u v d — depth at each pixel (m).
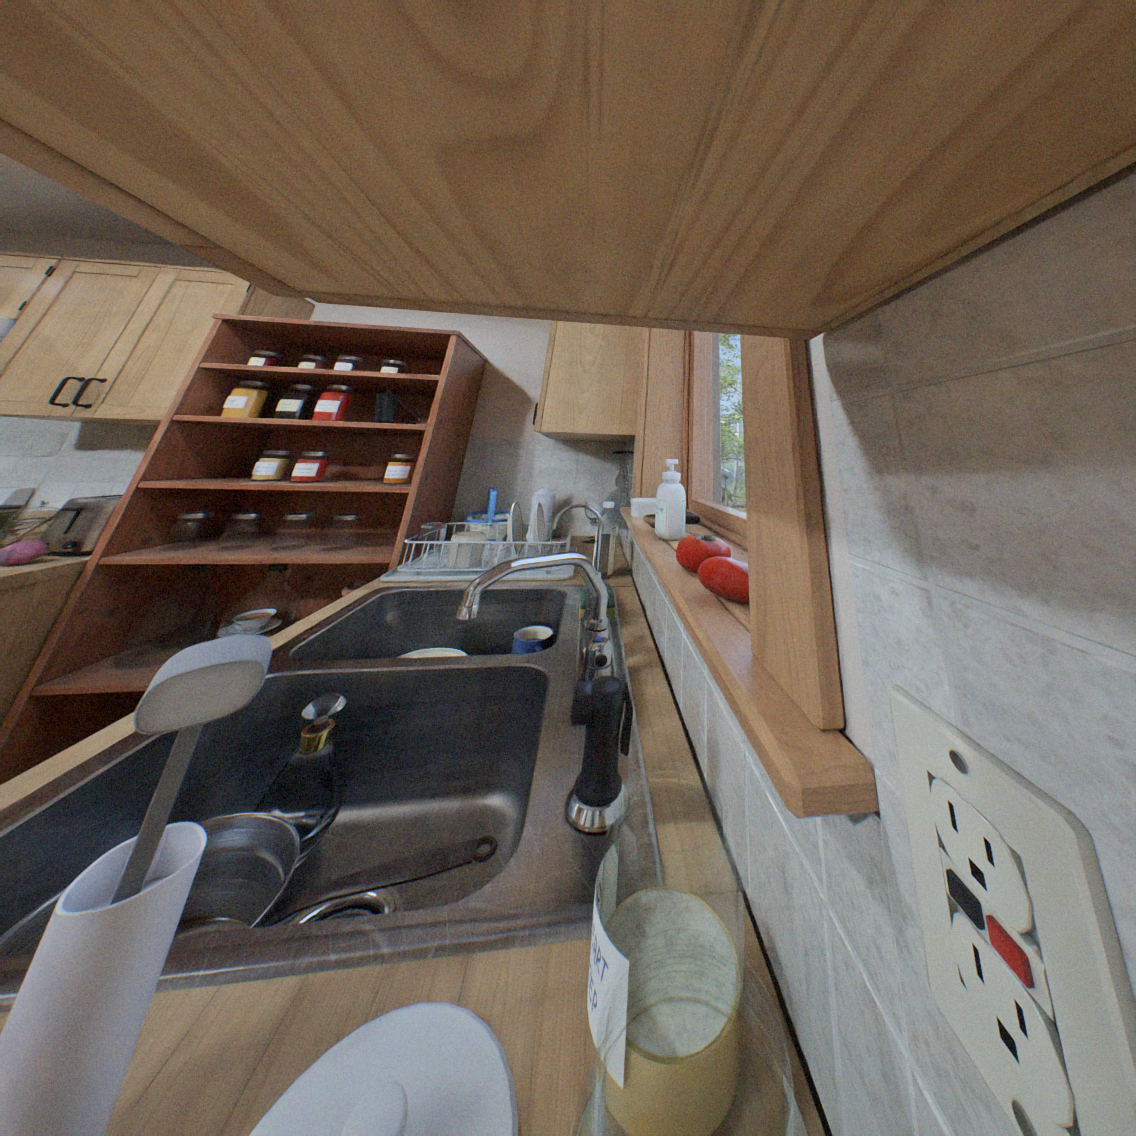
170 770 0.188
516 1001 0.218
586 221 0.138
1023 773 0.119
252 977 0.224
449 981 0.225
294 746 0.504
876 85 0.086
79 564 1.016
